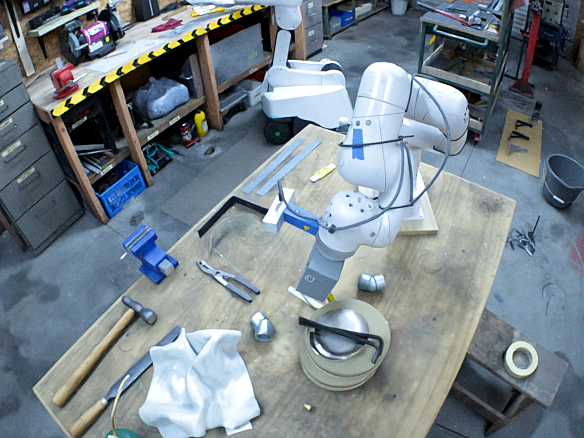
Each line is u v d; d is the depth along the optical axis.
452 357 0.712
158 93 2.377
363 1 4.882
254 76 3.302
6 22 1.645
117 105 1.993
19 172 1.743
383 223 0.596
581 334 1.436
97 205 2.096
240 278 0.884
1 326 1.686
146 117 2.329
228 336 0.711
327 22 3.920
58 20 1.781
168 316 0.831
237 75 2.819
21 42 1.802
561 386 1.281
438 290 0.831
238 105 2.975
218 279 0.891
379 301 0.826
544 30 3.286
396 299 0.826
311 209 1.038
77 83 1.697
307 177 1.131
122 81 2.625
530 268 1.760
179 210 2.238
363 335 0.662
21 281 1.915
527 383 0.899
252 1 1.861
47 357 1.570
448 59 2.509
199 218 2.181
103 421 0.649
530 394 0.873
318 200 1.061
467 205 1.010
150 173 2.521
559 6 2.974
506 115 2.822
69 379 0.684
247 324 0.810
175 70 2.690
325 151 1.214
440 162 2.404
